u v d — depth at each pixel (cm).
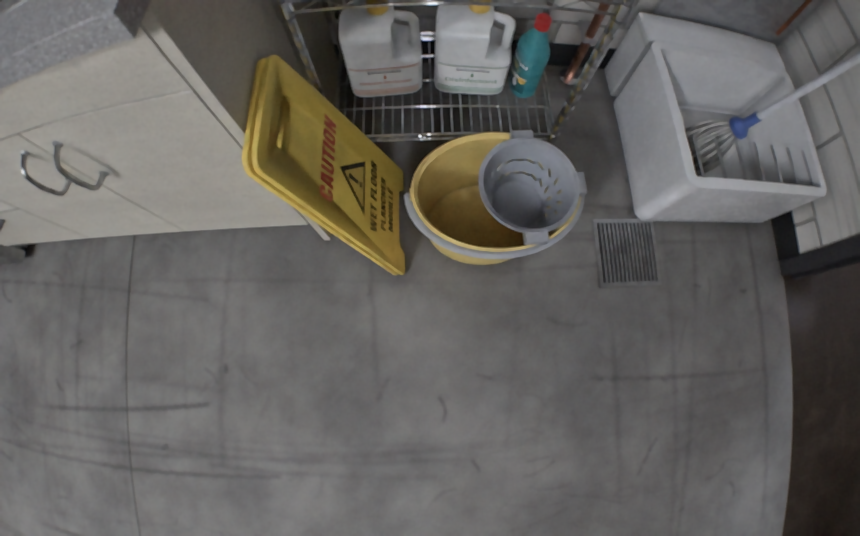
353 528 99.2
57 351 106.0
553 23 109.0
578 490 101.9
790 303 112.9
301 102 65.9
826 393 106.6
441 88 104.8
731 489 101.0
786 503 99.1
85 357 106.1
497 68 94.7
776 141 106.3
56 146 48.1
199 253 113.3
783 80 97.8
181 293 110.9
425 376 107.8
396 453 103.7
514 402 106.8
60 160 54.0
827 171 90.9
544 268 113.9
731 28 98.4
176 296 110.7
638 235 115.9
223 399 105.4
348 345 109.1
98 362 106.0
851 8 64.4
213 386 106.0
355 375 107.6
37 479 96.2
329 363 108.1
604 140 122.2
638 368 108.7
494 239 115.0
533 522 100.1
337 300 111.4
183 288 111.2
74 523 94.2
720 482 101.6
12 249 101.4
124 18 26.4
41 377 103.9
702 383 107.8
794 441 103.5
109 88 39.6
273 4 56.8
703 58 97.2
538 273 113.6
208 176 68.2
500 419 105.8
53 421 101.2
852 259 87.0
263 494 100.4
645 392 107.4
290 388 106.5
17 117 39.2
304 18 82.5
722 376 108.2
